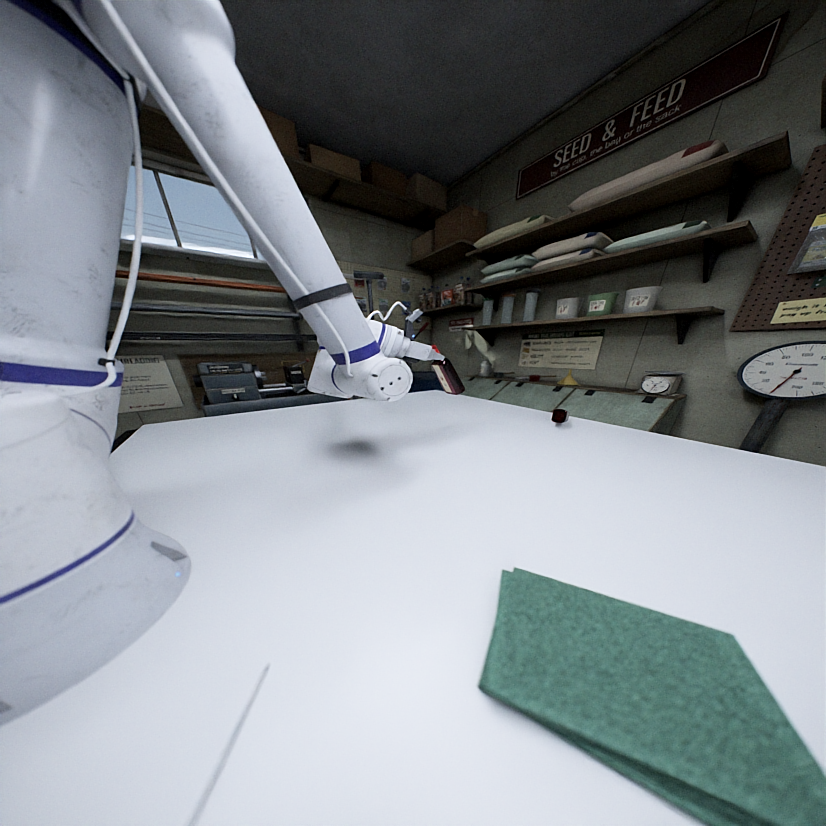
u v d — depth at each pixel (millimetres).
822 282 932
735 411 1191
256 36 1064
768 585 284
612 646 212
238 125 251
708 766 151
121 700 197
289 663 219
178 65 222
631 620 232
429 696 197
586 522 389
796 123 908
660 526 378
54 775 162
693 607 262
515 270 1591
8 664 184
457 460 604
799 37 866
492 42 1094
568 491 471
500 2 967
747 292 1066
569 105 1361
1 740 177
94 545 222
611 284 1428
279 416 1012
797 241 951
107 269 318
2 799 154
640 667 198
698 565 311
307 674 211
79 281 294
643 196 1104
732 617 252
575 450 654
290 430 838
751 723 168
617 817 146
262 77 1225
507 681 190
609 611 240
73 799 154
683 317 1133
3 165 240
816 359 925
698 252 1144
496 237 1609
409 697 197
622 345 1459
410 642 233
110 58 247
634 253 1148
